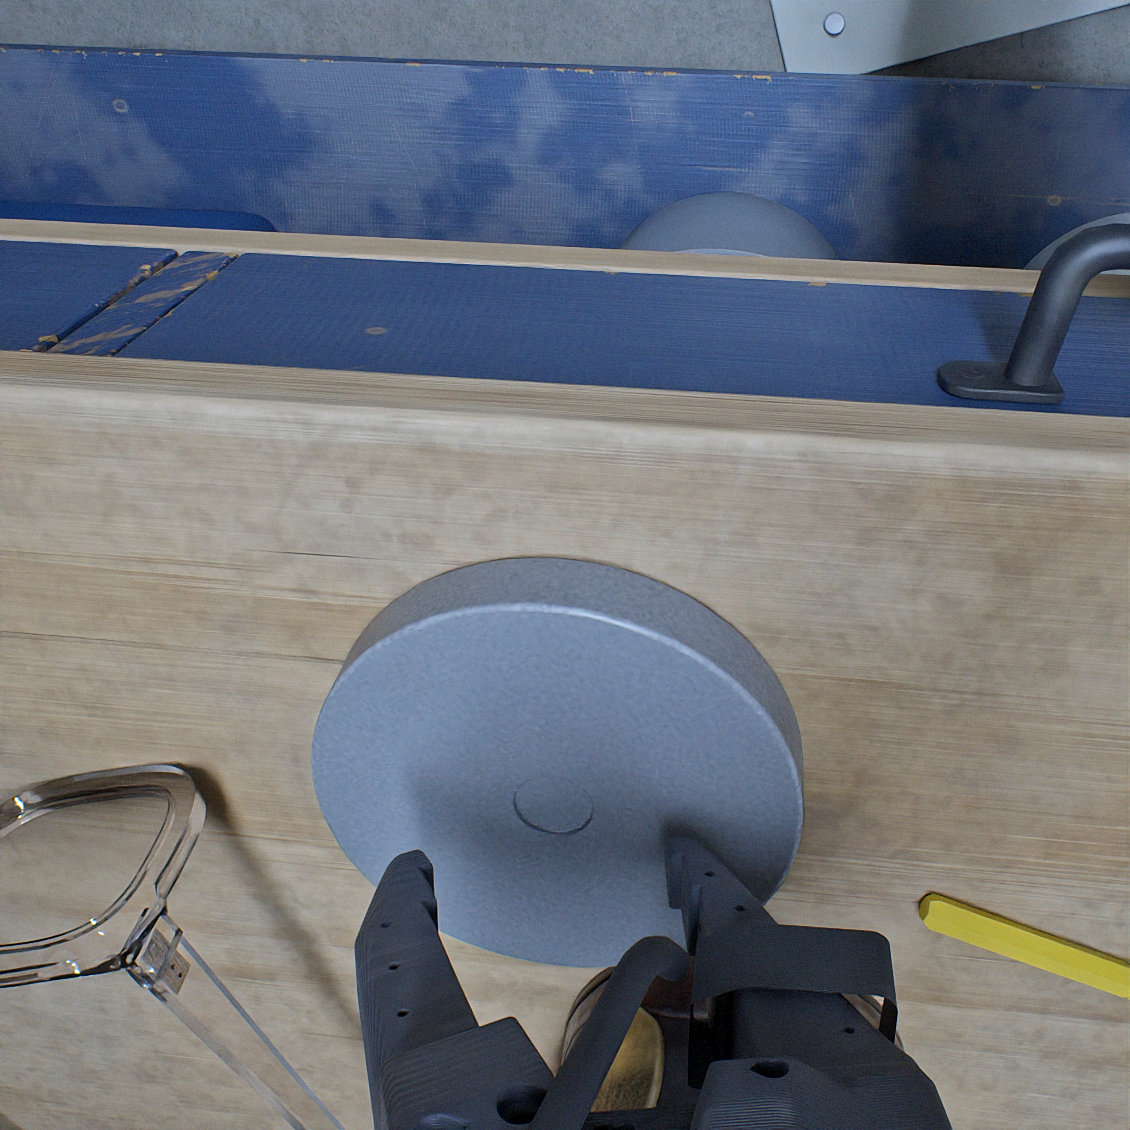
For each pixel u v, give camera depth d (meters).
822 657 0.221
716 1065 0.135
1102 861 0.240
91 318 0.331
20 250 0.372
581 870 0.232
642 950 0.149
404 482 0.211
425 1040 0.152
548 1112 0.118
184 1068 0.312
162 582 0.229
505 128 0.866
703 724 0.210
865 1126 0.133
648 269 0.367
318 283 0.350
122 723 0.250
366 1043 0.159
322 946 0.280
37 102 0.894
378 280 0.353
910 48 0.986
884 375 0.298
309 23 1.040
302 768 0.251
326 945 0.280
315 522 0.218
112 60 0.871
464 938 0.246
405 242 0.385
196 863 0.270
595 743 0.215
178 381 0.215
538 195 0.889
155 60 0.868
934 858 0.244
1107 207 0.848
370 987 0.163
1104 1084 0.275
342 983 0.287
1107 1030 0.265
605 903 0.236
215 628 0.234
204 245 0.379
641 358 0.305
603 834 0.226
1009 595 0.210
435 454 0.208
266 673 0.238
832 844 0.245
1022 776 0.231
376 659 0.210
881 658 0.220
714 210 0.815
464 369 0.297
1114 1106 0.279
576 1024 0.271
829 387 0.291
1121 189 0.841
